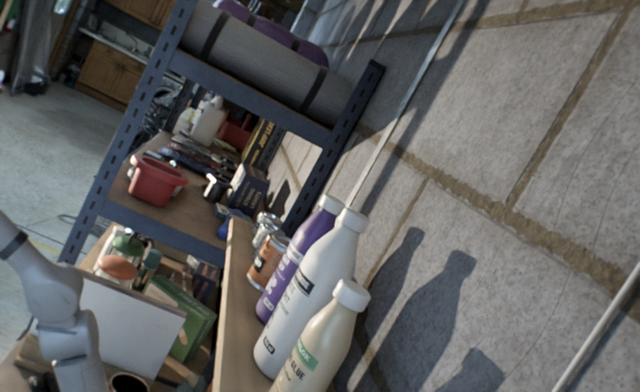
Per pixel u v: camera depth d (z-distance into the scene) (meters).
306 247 0.722
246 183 1.580
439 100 0.810
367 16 1.715
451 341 0.503
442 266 0.580
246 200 1.595
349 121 1.205
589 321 0.367
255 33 1.217
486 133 0.626
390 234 0.748
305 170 1.513
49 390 1.071
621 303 0.350
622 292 0.346
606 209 0.400
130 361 1.168
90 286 1.113
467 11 0.876
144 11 8.474
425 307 0.574
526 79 0.598
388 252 0.727
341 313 0.519
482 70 0.717
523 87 0.596
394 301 0.646
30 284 0.724
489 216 0.540
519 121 0.571
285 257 0.749
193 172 1.792
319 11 3.258
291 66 1.227
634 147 0.402
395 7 1.392
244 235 1.080
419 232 0.668
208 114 2.286
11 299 2.812
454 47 0.855
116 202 1.191
